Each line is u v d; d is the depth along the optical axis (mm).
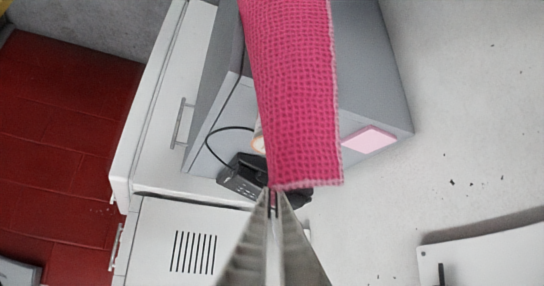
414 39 549
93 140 1195
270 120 226
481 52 402
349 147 529
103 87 1321
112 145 1226
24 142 1050
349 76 478
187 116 833
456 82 437
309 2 264
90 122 1222
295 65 234
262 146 409
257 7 275
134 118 755
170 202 745
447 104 445
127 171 689
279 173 202
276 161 208
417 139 489
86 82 1290
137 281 626
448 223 394
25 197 971
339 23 546
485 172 360
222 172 677
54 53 1270
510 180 325
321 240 683
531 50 325
